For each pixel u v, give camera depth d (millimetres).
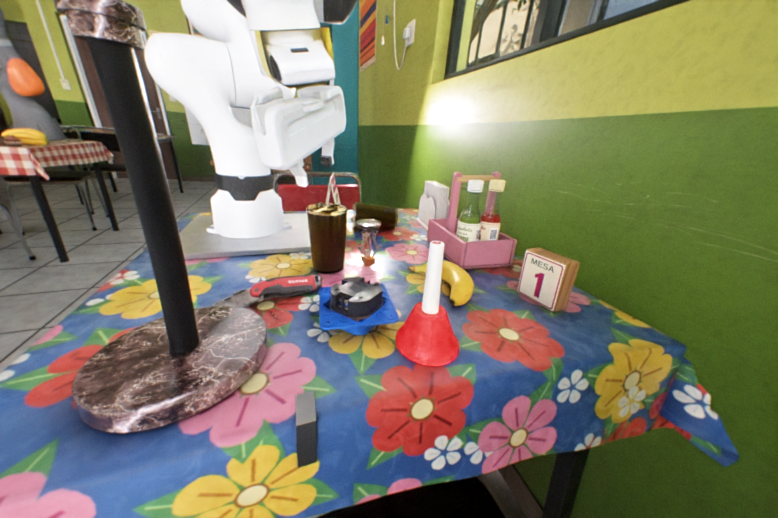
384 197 2009
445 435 358
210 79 595
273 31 369
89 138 3116
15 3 5228
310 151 460
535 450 423
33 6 4185
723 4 474
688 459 544
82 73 4531
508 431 390
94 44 240
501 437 388
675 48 523
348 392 325
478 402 360
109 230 2870
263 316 444
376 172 2158
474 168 1020
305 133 442
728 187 471
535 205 784
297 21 371
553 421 415
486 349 401
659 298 554
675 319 537
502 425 383
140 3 4425
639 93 568
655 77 547
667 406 479
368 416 318
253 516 313
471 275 606
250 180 676
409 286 548
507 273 625
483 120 968
